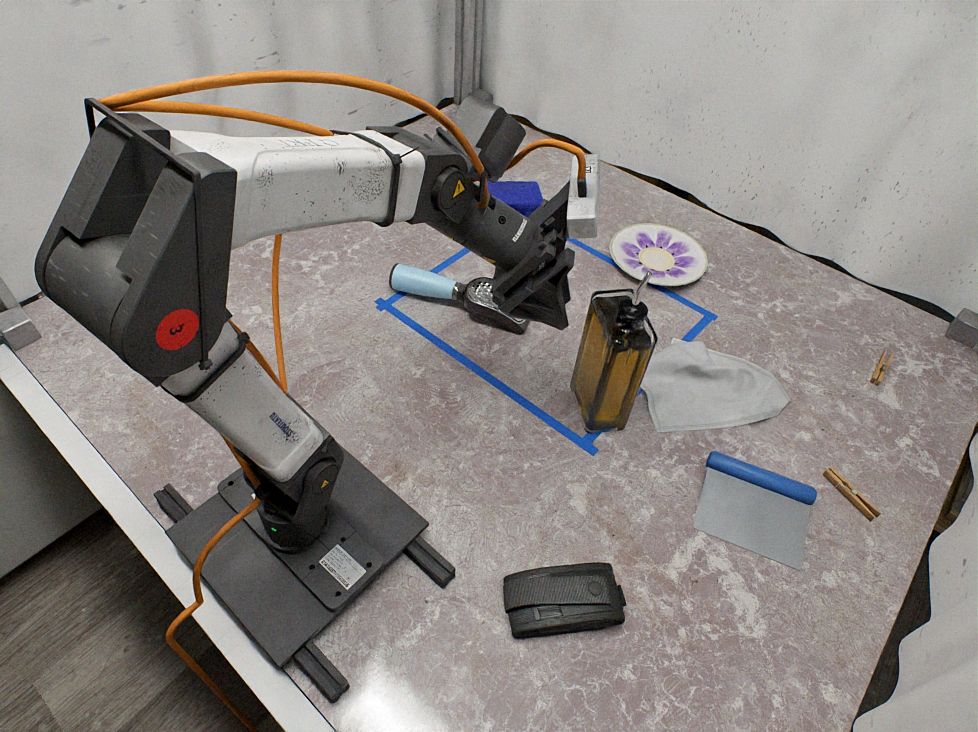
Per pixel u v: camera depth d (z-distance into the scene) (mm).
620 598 641
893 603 673
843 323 966
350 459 730
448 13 1268
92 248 351
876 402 862
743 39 982
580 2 1121
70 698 1193
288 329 901
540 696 596
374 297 955
